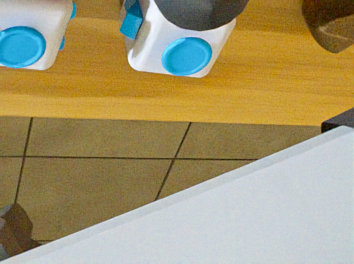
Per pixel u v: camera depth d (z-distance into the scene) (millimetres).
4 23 241
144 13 261
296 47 330
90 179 1643
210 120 358
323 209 60
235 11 208
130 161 1622
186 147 1623
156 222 71
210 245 62
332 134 74
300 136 1681
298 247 56
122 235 71
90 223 1782
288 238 58
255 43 322
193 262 61
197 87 337
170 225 69
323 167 67
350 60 344
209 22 208
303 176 67
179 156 1644
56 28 248
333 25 294
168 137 1583
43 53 248
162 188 1728
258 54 328
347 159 66
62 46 263
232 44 320
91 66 313
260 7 306
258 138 1653
